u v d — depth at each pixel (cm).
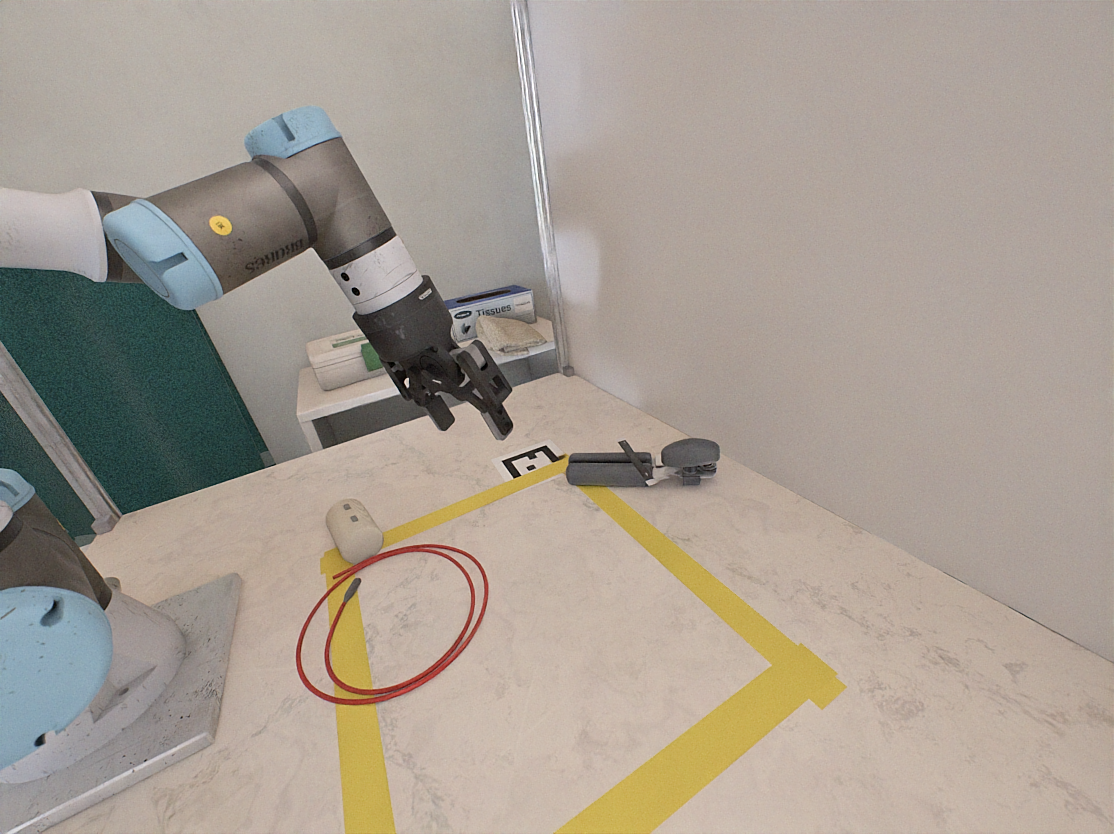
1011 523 33.3
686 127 48.0
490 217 113.2
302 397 86.2
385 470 66.7
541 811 27.5
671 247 55.5
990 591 35.9
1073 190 25.7
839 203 36.9
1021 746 27.2
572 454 58.4
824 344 41.8
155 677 36.3
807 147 37.8
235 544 55.5
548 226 79.7
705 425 60.2
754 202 43.7
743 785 27.3
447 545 50.2
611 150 59.8
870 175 34.4
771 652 34.4
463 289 116.3
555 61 64.5
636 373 70.9
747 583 40.4
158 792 31.3
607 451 63.3
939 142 30.2
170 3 76.5
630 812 26.9
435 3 93.3
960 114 28.9
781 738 29.3
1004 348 30.5
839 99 34.6
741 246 46.5
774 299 45.0
